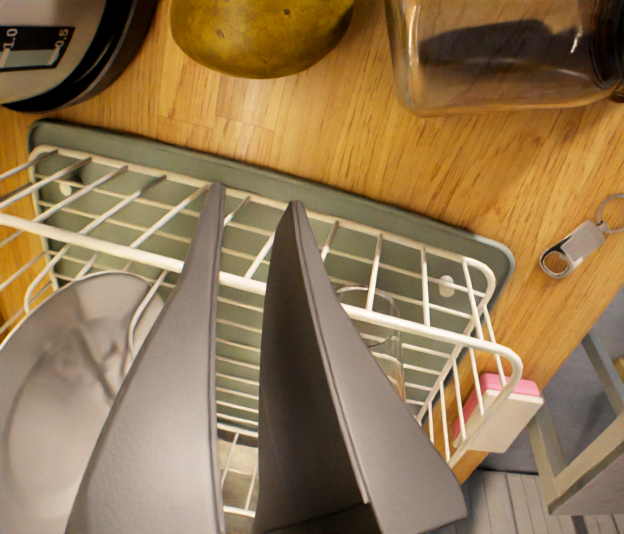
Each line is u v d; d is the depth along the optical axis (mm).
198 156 202
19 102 140
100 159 177
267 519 96
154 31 154
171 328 50
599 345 975
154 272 254
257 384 322
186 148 202
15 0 73
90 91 151
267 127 207
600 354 940
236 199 230
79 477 193
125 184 206
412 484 66
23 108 141
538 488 2319
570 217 271
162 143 195
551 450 622
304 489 75
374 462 63
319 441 69
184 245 245
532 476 2379
